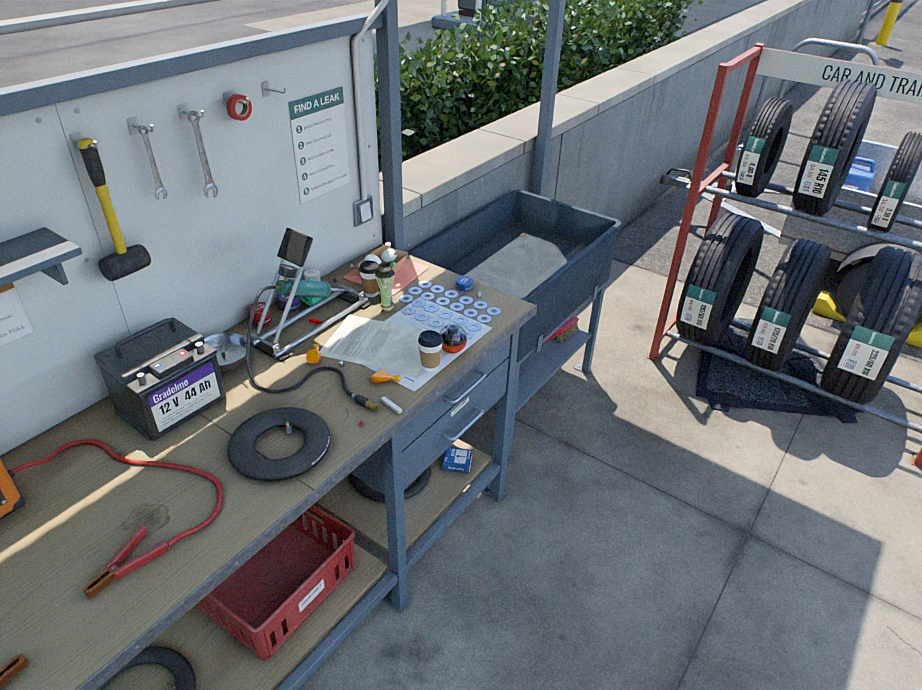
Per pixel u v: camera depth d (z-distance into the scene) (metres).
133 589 1.261
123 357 1.549
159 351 1.571
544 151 3.059
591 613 2.228
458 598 2.260
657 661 2.100
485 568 2.358
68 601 1.237
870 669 2.095
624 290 3.898
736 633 2.183
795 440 2.923
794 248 2.897
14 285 1.411
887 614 2.251
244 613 1.956
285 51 1.754
